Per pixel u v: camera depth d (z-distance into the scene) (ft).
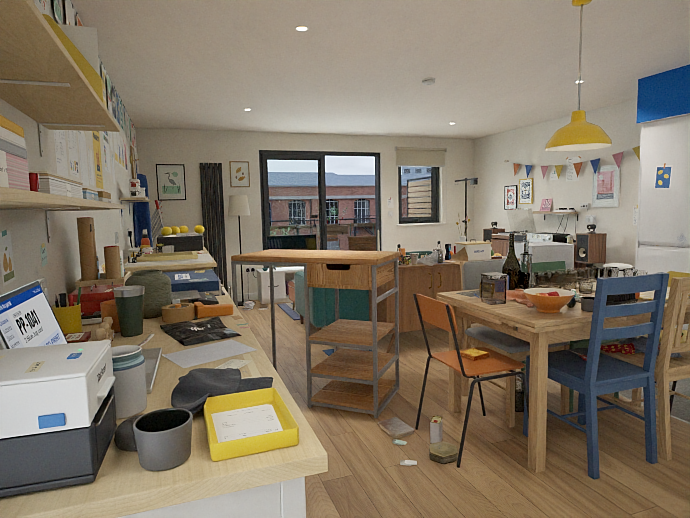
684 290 7.311
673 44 10.826
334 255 9.844
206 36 9.701
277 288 21.074
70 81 3.880
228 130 20.982
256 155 21.512
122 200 13.169
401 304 13.147
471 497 6.712
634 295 7.958
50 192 2.923
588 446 7.142
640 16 9.156
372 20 9.064
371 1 8.232
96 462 2.189
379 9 8.570
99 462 2.258
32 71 3.590
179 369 3.713
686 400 9.828
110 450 2.463
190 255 11.825
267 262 9.915
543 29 9.723
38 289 3.775
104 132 10.893
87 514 2.021
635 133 16.496
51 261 5.825
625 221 17.054
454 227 25.436
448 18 9.048
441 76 13.056
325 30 9.518
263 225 22.040
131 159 16.535
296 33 9.645
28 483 2.068
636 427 8.695
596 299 6.855
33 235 5.168
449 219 25.285
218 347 4.280
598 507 6.430
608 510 6.362
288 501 2.438
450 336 9.435
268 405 2.946
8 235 4.409
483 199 24.903
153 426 2.435
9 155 2.330
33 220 5.199
